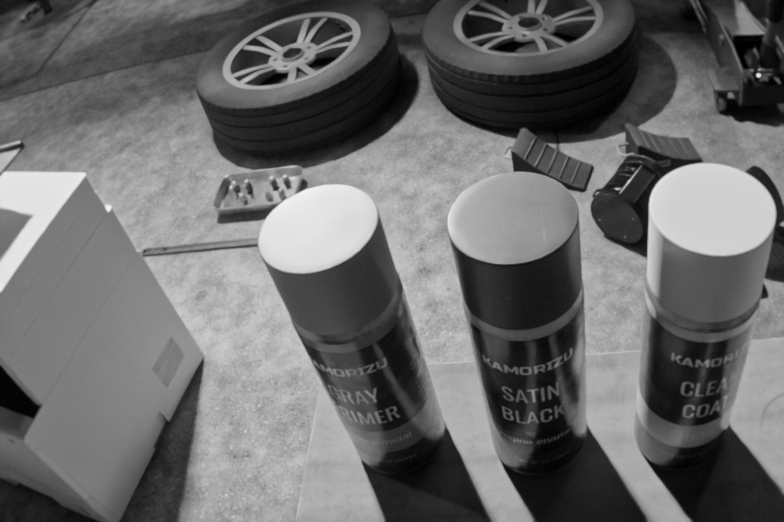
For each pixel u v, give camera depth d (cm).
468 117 204.7
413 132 209.1
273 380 160.2
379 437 47.4
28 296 116.8
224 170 217.1
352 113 208.7
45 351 121.5
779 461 44.8
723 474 45.5
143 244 202.3
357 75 203.1
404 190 193.0
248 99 202.5
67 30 337.2
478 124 205.5
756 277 33.2
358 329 40.1
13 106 292.3
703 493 45.0
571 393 42.7
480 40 203.1
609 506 46.2
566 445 46.5
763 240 31.6
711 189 34.4
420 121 212.0
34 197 127.2
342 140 213.8
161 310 152.8
